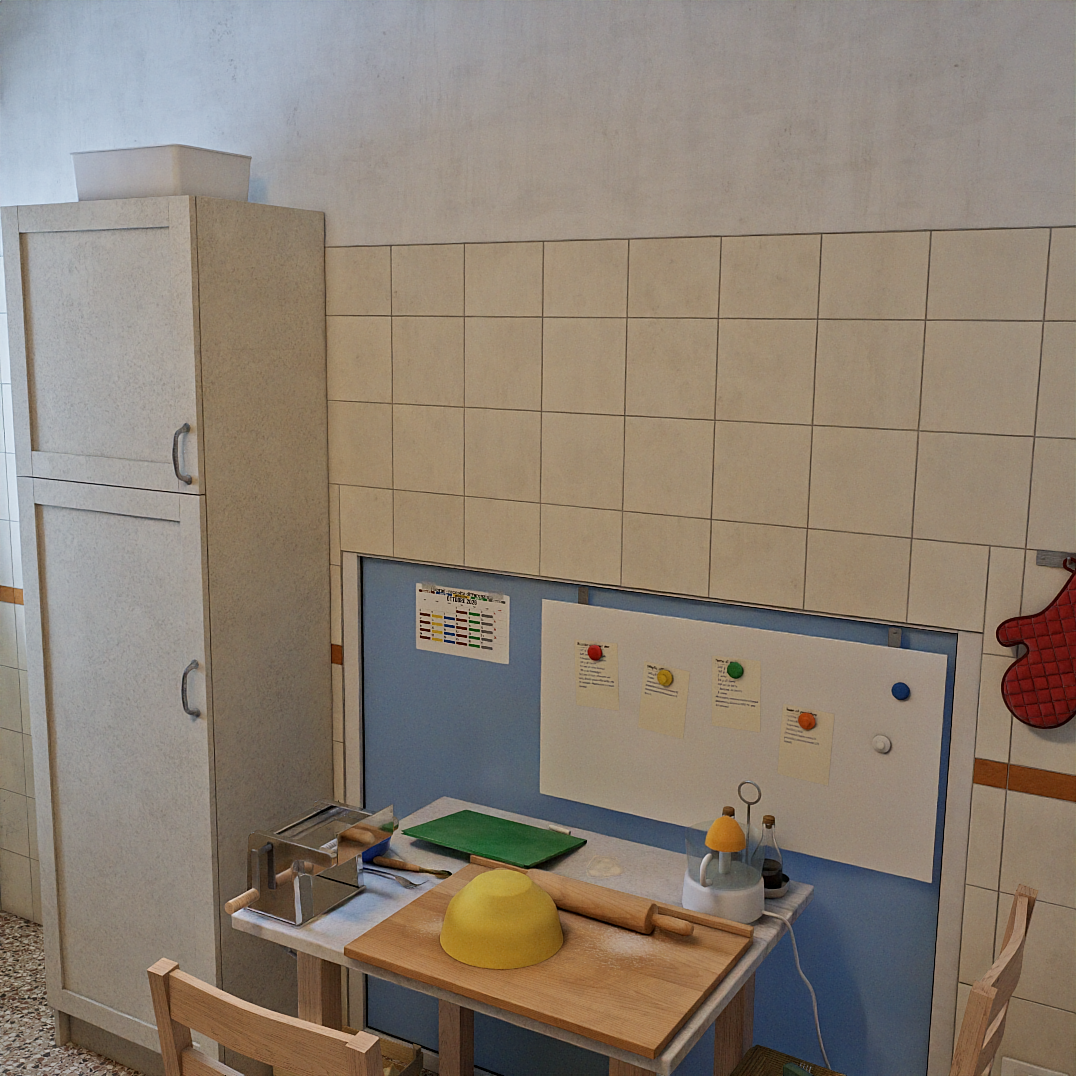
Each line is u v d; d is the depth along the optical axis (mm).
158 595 2740
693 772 2587
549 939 2135
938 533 2268
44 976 3515
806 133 2295
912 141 2202
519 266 2636
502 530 2751
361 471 2930
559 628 2706
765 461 2418
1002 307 2159
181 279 2562
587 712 2699
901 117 2206
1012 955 1877
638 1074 2001
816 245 2309
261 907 2297
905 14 2179
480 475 2760
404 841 2646
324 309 2910
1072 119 2068
